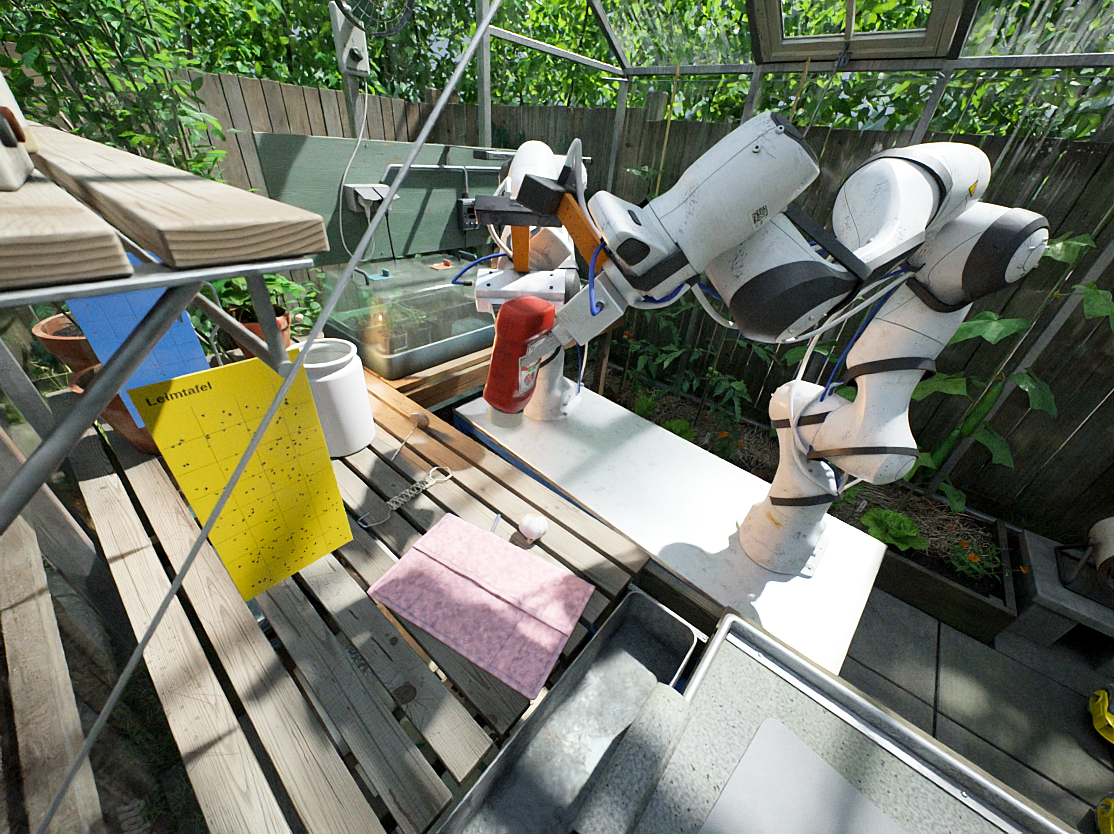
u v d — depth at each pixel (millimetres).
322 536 411
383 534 731
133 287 140
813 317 414
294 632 579
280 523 371
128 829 964
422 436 975
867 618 1562
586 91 3322
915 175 479
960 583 1556
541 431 1276
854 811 453
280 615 598
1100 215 1475
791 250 412
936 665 1434
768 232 421
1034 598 1464
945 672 1412
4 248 119
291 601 616
